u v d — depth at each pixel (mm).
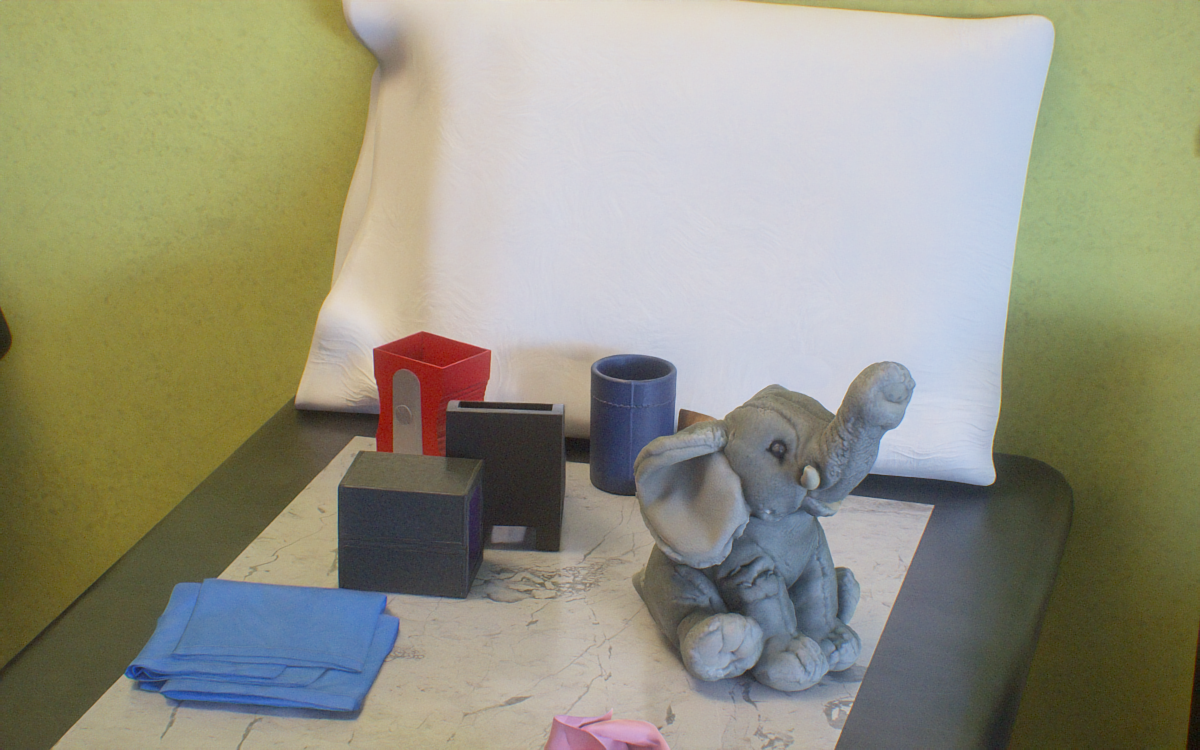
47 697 2149
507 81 2661
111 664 2204
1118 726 2838
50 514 3068
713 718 2143
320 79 2833
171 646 2201
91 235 2951
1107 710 2835
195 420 2988
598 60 2641
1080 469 2764
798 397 2161
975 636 2301
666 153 2613
